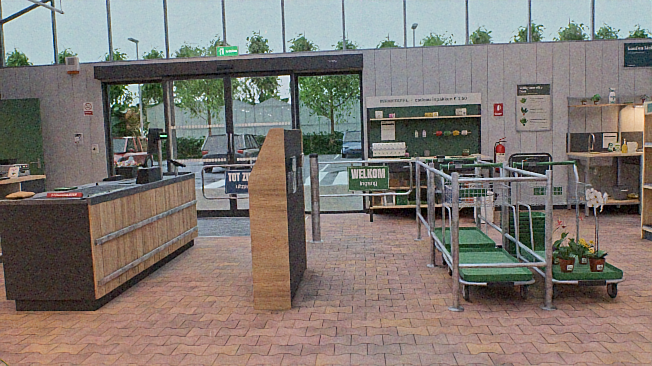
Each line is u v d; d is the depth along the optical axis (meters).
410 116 7.933
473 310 3.636
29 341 3.312
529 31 7.805
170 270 5.037
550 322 3.353
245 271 4.912
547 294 3.603
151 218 4.821
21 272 3.865
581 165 7.870
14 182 5.833
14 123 7.959
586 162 7.176
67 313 3.845
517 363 2.784
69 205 3.787
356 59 7.791
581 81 7.753
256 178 3.716
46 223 3.814
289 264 3.860
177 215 5.553
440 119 7.905
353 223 7.346
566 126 7.831
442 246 4.222
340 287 4.299
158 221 5.029
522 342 3.057
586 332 3.164
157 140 5.246
